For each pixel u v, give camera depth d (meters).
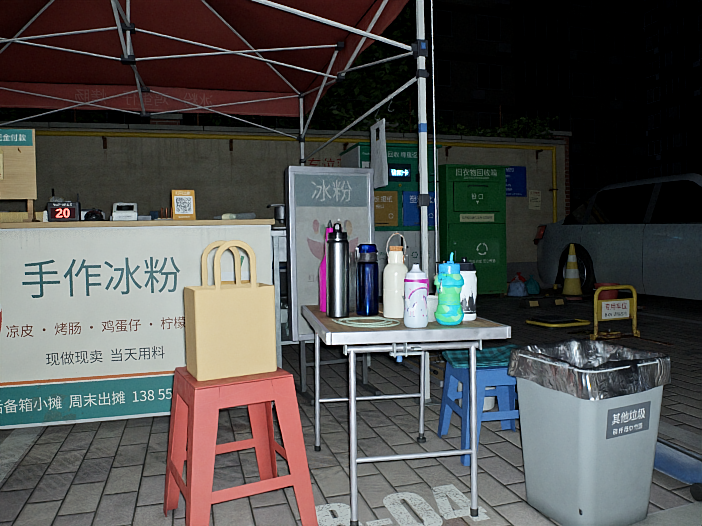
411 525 1.508
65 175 6.405
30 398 2.277
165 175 6.730
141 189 6.655
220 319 1.432
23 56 4.386
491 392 2.222
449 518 1.541
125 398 2.388
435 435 2.213
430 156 6.832
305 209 2.745
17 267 2.249
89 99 4.855
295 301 2.726
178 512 1.602
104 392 2.362
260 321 1.485
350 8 3.459
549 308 6.042
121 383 2.381
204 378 1.414
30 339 2.272
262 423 1.725
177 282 2.436
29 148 2.287
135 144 6.618
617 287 4.117
